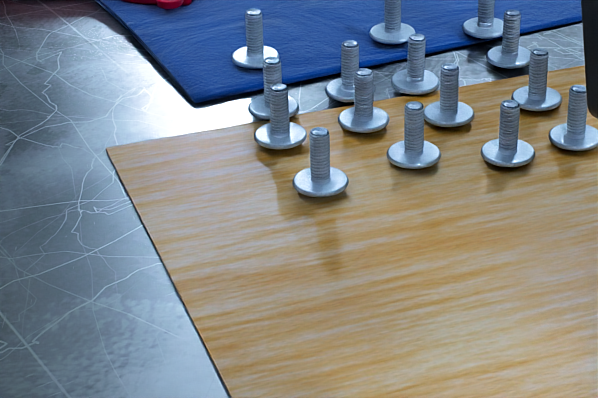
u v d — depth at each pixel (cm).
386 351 34.3
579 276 37.1
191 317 35.5
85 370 33.8
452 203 40.3
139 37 49.7
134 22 50.8
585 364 33.8
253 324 35.3
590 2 23.7
